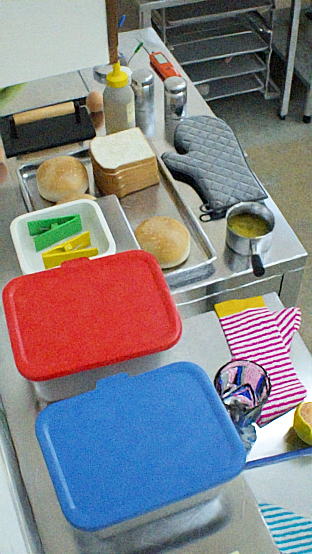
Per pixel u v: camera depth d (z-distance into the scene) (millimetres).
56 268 733
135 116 1590
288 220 2578
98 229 865
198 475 583
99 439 607
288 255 1309
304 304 2325
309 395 1114
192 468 587
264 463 1034
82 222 881
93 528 553
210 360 1163
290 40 2646
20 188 1441
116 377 655
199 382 643
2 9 717
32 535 605
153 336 678
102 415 623
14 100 1642
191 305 1302
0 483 466
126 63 1720
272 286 1351
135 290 715
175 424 616
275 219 1294
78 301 707
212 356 1168
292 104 3045
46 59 785
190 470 586
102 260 739
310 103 2864
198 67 2787
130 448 601
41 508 641
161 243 1259
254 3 2565
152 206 1397
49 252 817
